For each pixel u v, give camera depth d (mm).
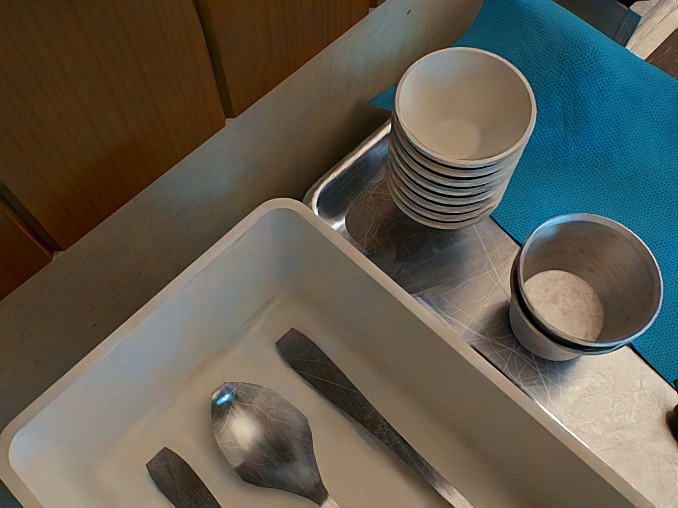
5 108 270
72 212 345
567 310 407
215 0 319
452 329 421
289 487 315
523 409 271
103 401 299
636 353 416
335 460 332
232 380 348
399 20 469
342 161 449
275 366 352
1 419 430
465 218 393
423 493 326
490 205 395
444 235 449
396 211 456
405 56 516
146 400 328
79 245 368
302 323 361
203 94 360
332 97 472
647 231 450
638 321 357
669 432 397
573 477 278
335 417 341
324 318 361
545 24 465
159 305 288
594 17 651
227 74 364
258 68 382
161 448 334
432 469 318
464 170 346
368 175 462
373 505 324
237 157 430
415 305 289
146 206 391
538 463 293
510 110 363
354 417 333
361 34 443
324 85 452
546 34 459
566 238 389
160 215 408
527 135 343
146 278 447
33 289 364
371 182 463
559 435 267
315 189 440
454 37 562
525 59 458
